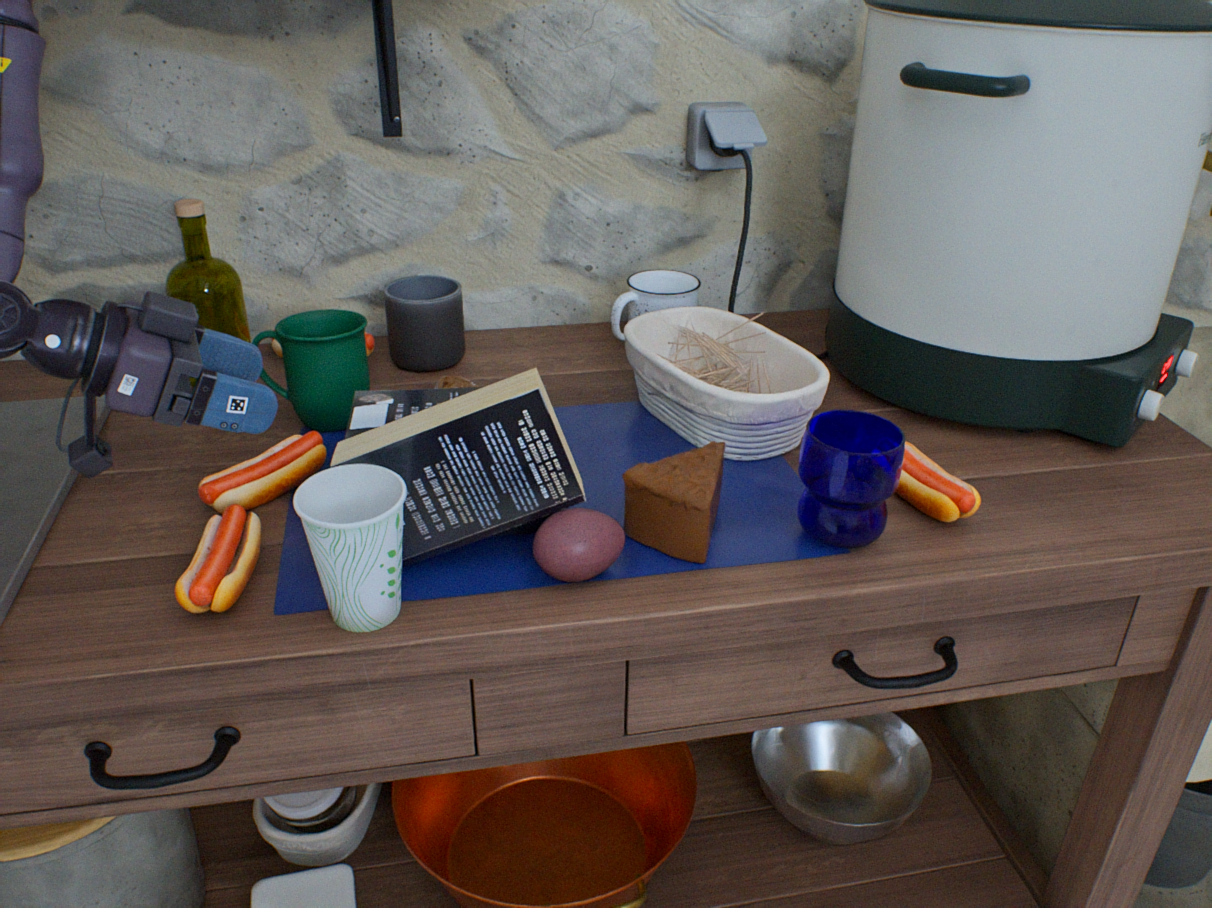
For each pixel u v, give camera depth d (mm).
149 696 730
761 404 945
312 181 1171
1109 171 907
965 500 872
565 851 1330
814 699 922
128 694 726
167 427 1049
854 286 1099
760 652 880
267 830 1258
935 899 1275
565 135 1203
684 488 823
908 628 902
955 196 957
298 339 978
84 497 925
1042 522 912
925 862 1325
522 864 1311
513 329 1299
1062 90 877
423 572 830
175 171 1135
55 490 904
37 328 680
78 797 809
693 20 1168
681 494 819
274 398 749
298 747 829
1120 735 1086
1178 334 1077
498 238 1248
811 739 1455
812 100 1242
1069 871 1197
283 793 850
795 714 927
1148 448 1040
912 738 1387
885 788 1398
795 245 1332
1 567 799
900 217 1008
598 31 1153
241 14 1072
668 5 1155
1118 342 1007
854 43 1218
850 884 1296
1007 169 922
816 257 1346
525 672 790
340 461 773
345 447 795
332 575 728
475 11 1117
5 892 1012
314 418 1024
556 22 1140
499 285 1278
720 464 869
